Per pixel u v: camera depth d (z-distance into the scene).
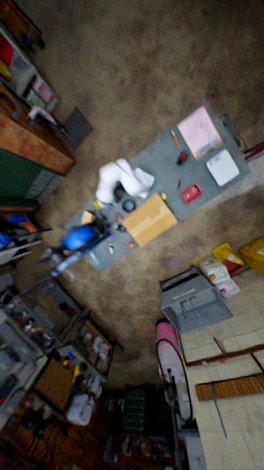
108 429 2.678
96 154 1.741
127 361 2.926
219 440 0.727
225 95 1.256
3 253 1.691
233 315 1.355
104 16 1.261
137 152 1.623
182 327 1.583
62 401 1.695
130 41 1.288
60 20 1.352
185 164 0.843
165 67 1.297
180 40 1.197
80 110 1.618
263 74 1.133
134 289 2.248
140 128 1.534
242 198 1.502
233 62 1.159
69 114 1.661
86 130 1.678
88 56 1.414
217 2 1.043
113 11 1.231
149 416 2.533
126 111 1.511
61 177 1.949
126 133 1.585
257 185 1.426
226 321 1.352
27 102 1.410
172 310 1.779
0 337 1.568
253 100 1.214
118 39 1.304
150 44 1.261
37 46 1.488
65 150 1.729
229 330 1.258
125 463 2.299
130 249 1.116
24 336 1.790
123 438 2.454
